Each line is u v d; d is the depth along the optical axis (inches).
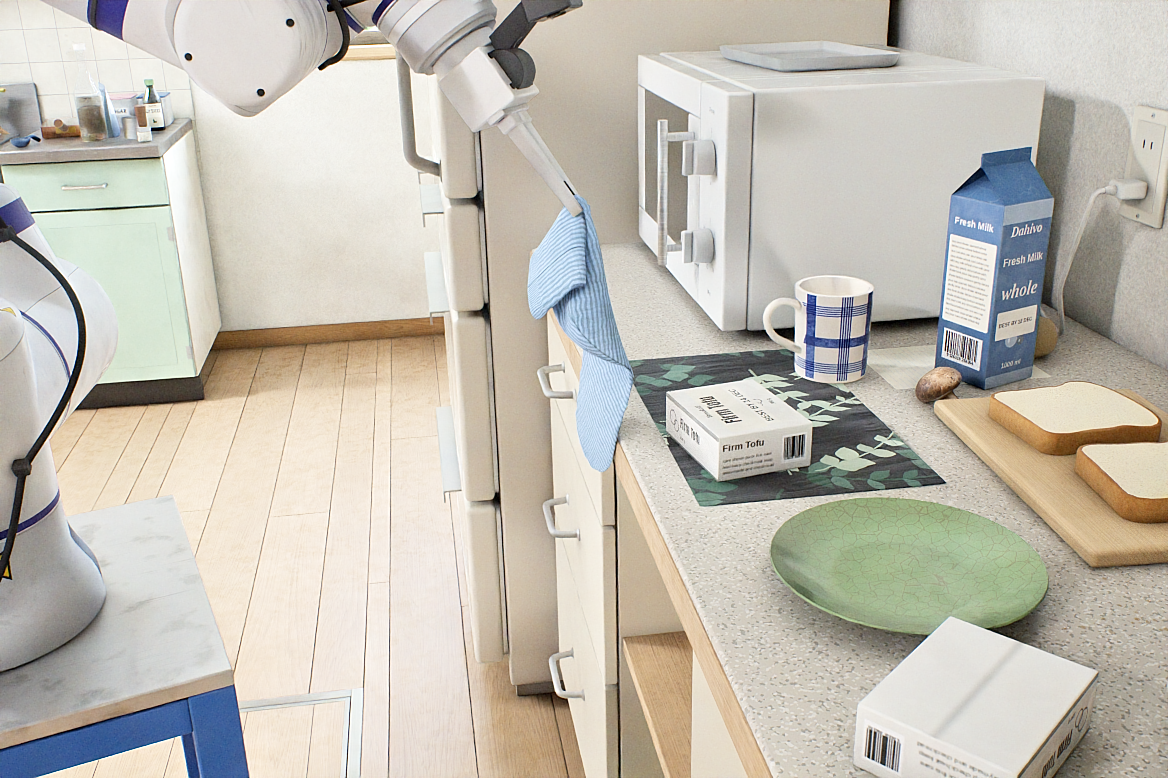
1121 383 47.92
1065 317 56.31
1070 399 42.57
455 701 85.95
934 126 51.59
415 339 165.81
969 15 64.13
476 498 79.39
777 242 52.44
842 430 43.91
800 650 30.50
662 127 55.32
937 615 31.27
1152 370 49.25
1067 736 25.61
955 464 40.98
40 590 37.93
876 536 35.35
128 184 132.66
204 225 155.15
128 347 139.43
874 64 56.71
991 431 42.01
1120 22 50.75
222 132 153.25
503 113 39.23
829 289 49.99
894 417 45.12
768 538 36.25
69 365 41.16
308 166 156.54
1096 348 52.02
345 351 161.61
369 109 155.07
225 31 33.09
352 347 163.17
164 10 32.98
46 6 144.30
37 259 40.13
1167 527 34.95
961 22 65.11
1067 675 26.35
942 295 48.45
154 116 139.76
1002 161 45.76
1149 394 46.71
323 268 161.90
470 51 39.18
